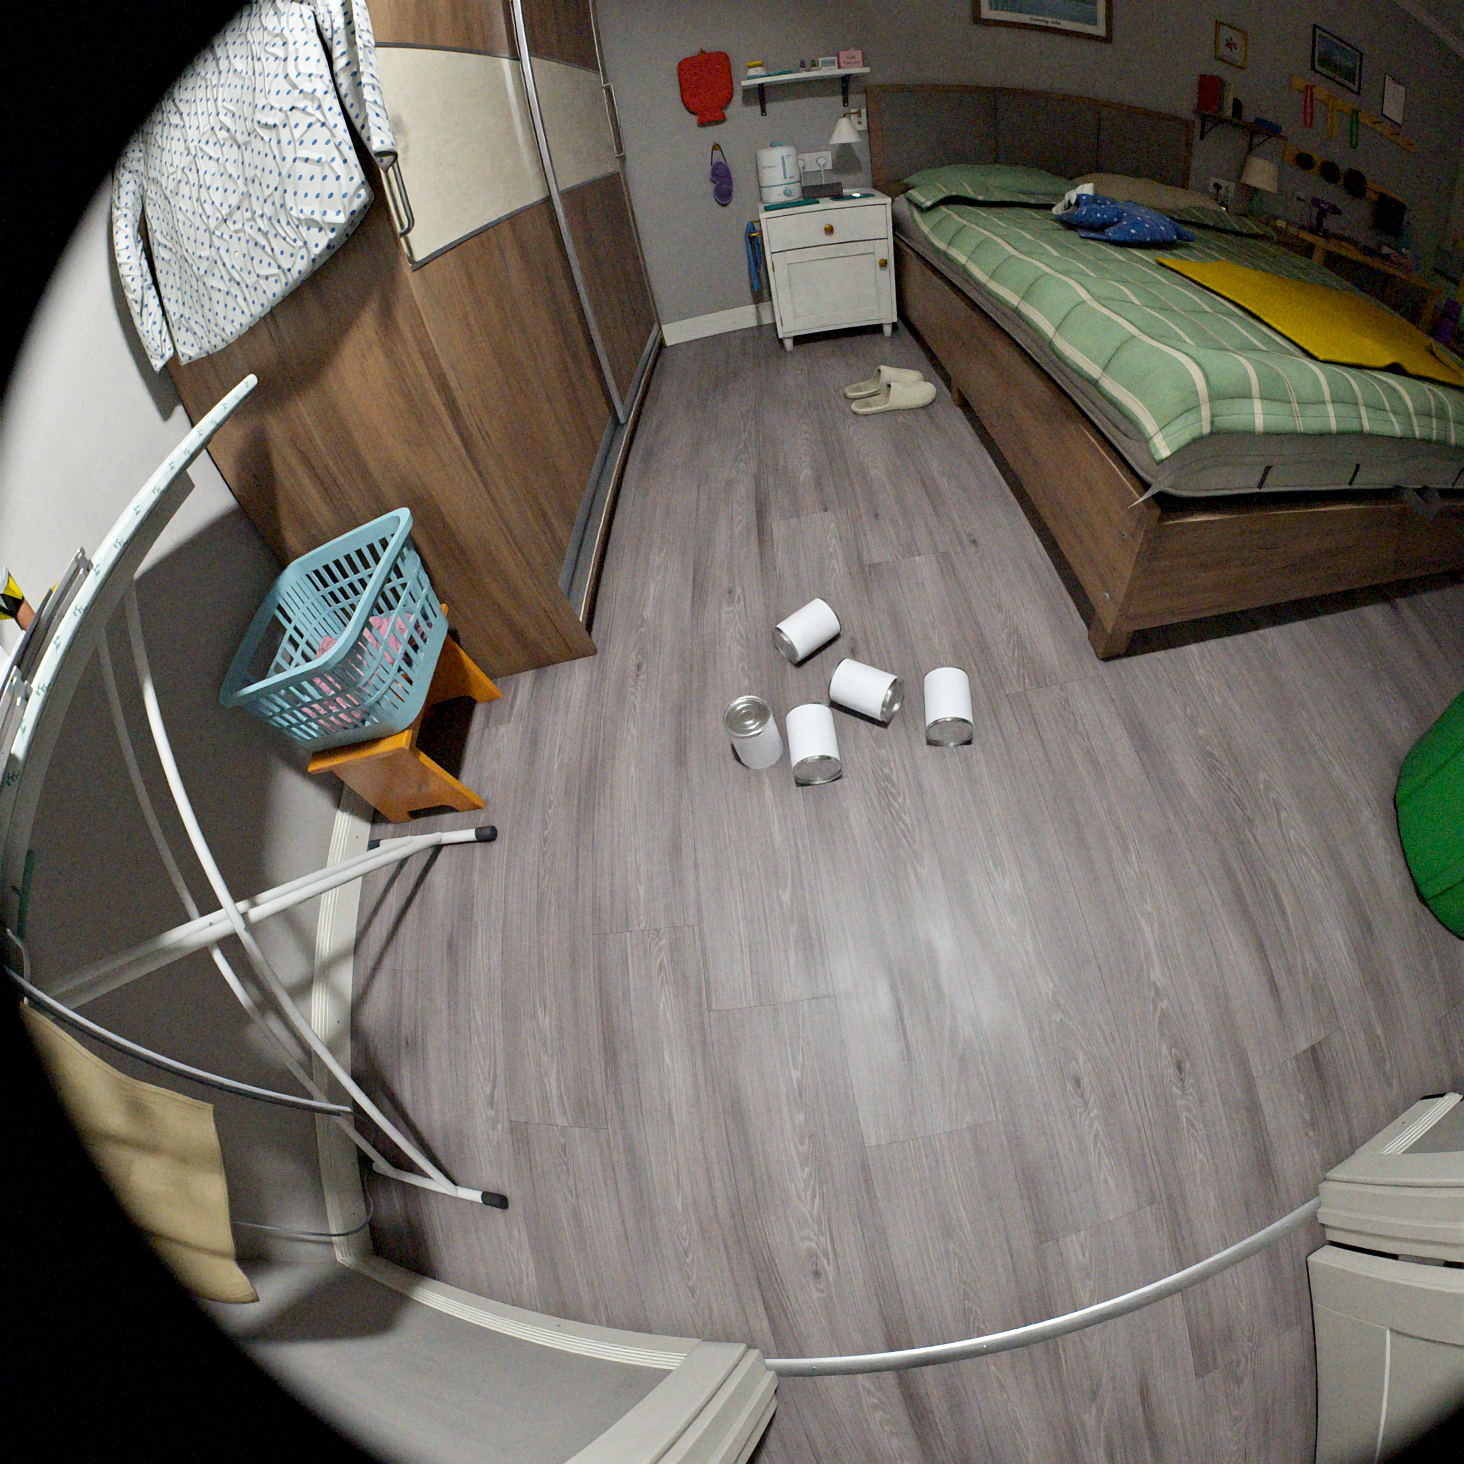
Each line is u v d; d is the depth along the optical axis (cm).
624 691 112.4
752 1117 67.1
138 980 22.0
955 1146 63.7
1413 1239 25.5
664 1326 44.2
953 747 101.4
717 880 89.2
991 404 134.2
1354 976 68.9
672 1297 47.9
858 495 144.1
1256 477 79.8
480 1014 73.8
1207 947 76.9
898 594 123.1
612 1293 46.8
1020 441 122.1
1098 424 92.7
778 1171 62.1
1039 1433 29.7
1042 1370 38.7
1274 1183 51.6
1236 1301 39.8
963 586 123.5
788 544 134.6
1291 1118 57.6
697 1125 66.0
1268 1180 52.3
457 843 93.0
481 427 82.1
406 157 43.1
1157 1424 26.2
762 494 147.3
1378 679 102.8
